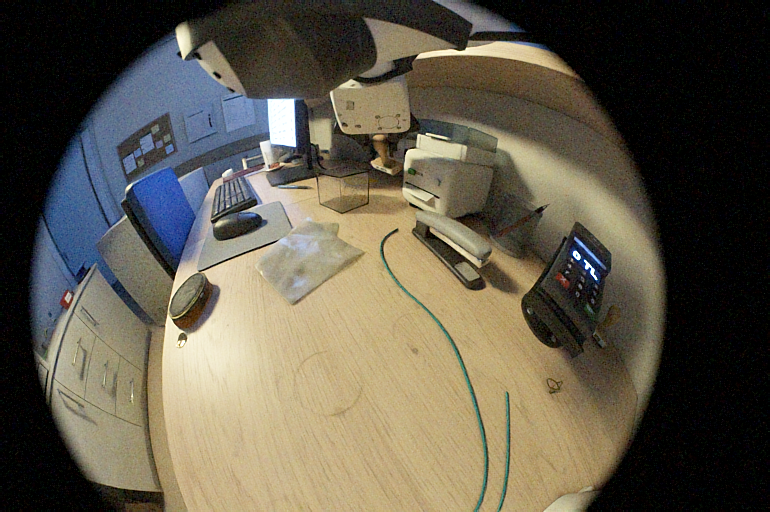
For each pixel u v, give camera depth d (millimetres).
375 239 306
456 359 172
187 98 745
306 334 200
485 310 208
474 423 128
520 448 98
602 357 119
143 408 626
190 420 131
